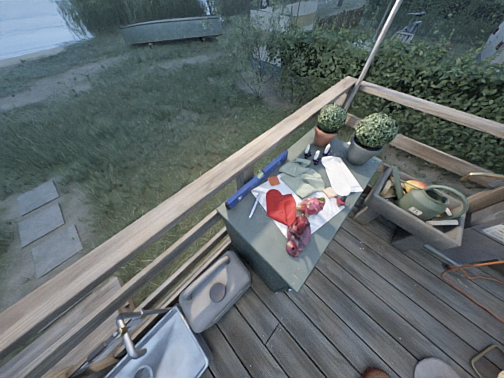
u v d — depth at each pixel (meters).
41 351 1.194
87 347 1.094
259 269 0.954
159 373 0.831
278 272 0.582
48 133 3.005
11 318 0.381
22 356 1.178
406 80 2.038
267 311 1.085
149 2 7.565
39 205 2.118
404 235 1.248
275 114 3.414
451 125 2.017
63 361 1.055
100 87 4.074
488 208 1.040
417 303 1.119
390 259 1.285
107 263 0.452
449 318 1.072
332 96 1.040
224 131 2.978
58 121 3.064
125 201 2.093
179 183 2.319
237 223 0.690
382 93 1.085
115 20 7.676
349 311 1.090
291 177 0.835
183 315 0.907
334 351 0.976
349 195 0.779
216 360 0.950
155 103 3.661
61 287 0.418
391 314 1.082
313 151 0.961
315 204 0.653
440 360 0.944
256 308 1.094
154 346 0.890
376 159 0.926
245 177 0.759
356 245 1.347
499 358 0.965
